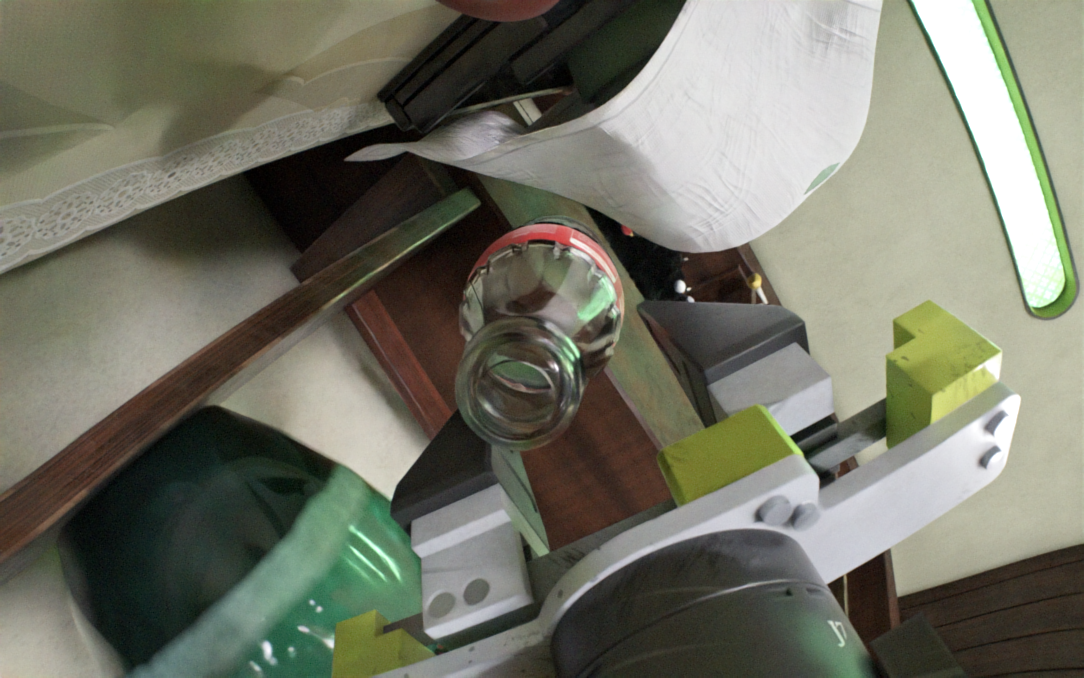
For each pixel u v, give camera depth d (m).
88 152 0.142
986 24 1.161
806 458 0.116
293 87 0.217
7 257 0.152
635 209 0.296
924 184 1.414
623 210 0.302
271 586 0.263
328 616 0.273
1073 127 1.169
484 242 0.594
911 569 2.104
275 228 0.674
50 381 0.402
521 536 0.121
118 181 0.172
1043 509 1.744
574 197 0.315
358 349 0.714
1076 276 1.336
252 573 0.261
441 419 0.663
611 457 0.687
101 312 0.461
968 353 0.094
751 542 0.087
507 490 0.126
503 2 0.111
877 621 1.623
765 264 1.712
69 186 0.149
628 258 1.131
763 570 0.082
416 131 0.553
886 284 1.601
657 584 0.083
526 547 0.123
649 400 0.678
